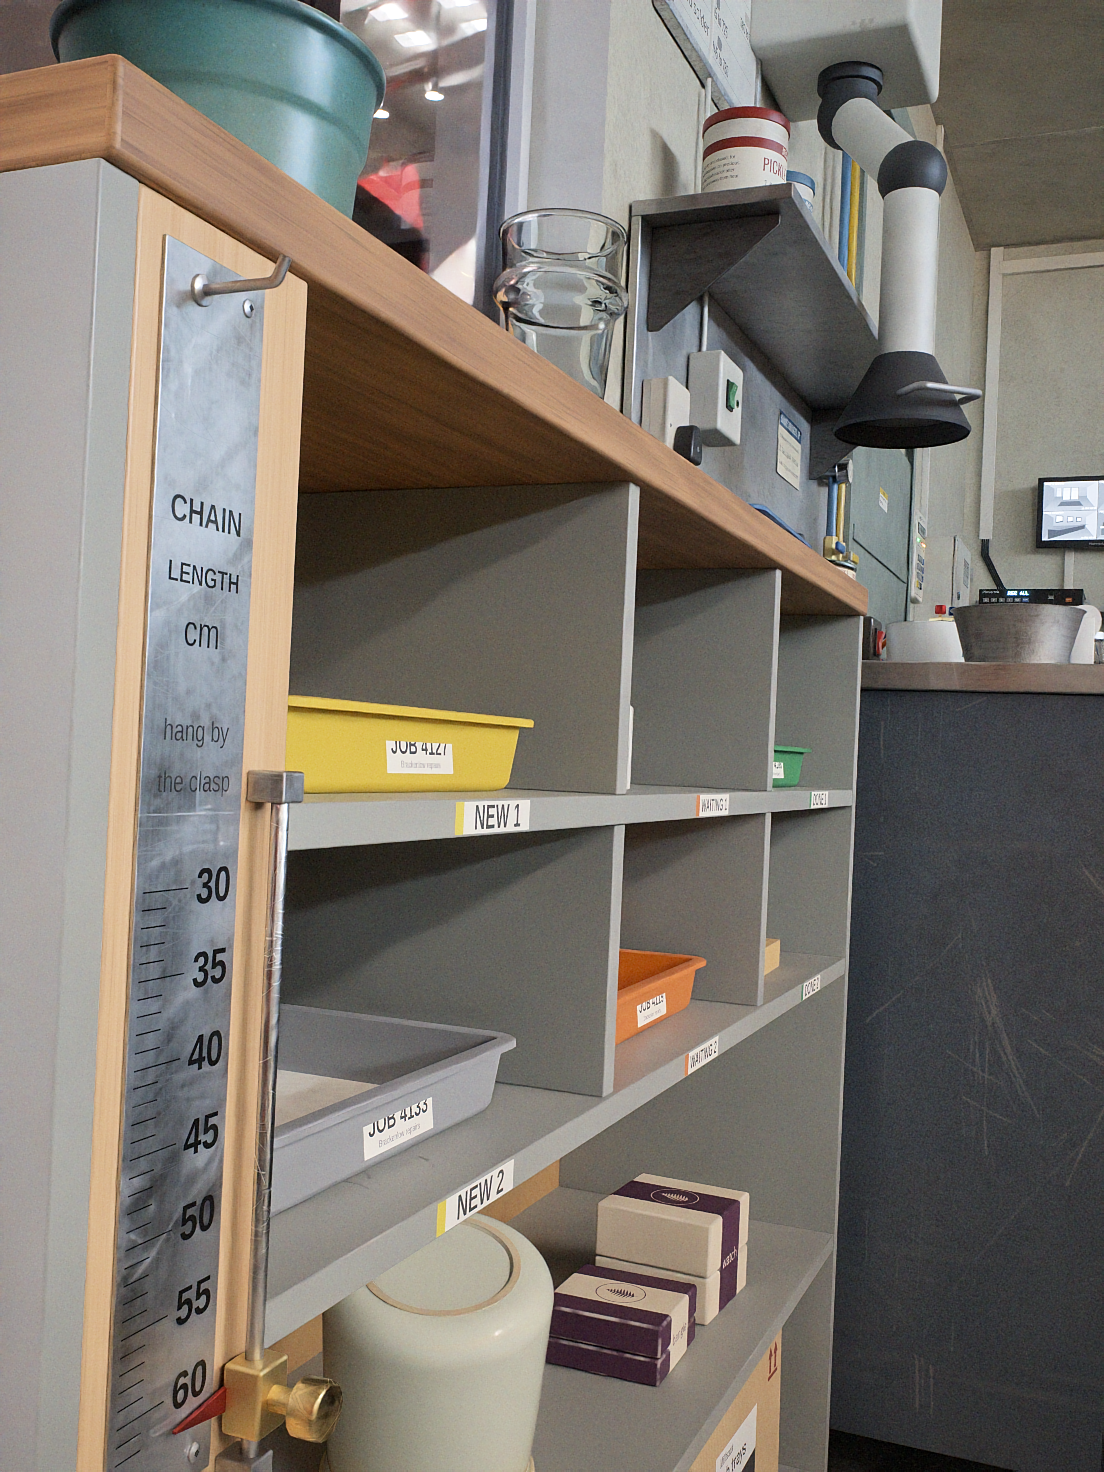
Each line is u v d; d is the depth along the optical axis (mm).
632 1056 864
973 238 4437
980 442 4526
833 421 2372
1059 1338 1377
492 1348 772
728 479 1934
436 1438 777
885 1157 1447
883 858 1457
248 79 630
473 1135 670
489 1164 624
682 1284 1092
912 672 1439
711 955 1078
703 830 1083
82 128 368
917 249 1821
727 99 1856
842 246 2455
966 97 3522
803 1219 1370
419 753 624
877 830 1460
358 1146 590
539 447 688
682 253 1588
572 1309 1034
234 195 412
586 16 1515
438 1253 834
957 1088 1421
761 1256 1287
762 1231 1356
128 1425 392
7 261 377
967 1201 1414
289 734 529
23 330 374
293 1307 473
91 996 374
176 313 394
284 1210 545
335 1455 816
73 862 366
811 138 2383
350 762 573
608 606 762
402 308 507
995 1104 1407
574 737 768
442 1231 574
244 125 634
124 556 380
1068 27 3172
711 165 1623
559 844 769
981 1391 1404
